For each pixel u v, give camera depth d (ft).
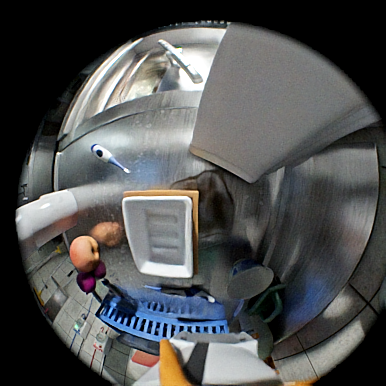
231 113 0.211
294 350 0.268
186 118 0.403
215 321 0.899
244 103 0.175
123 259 0.588
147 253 0.480
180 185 0.500
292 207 0.589
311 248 0.537
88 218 0.477
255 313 0.703
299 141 0.193
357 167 0.188
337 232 0.353
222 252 0.625
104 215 0.491
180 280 0.667
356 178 0.211
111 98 0.466
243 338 0.180
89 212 0.467
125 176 0.451
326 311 0.271
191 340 0.178
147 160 0.446
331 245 0.383
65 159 0.285
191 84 0.556
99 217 0.489
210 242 0.598
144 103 0.337
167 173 0.477
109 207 0.483
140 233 0.431
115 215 0.501
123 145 0.398
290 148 0.229
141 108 0.346
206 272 0.661
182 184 0.499
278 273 0.753
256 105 0.171
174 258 0.518
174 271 0.469
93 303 1.282
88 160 0.369
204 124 0.263
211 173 0.497
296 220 0.620
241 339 0.174
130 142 0.401
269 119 0.192
